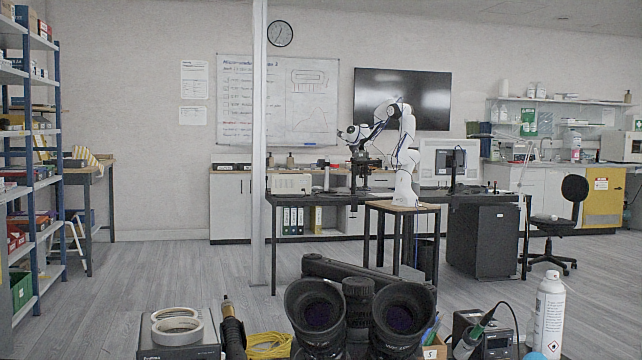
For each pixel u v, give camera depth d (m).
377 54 6.106
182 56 5.590
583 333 3.267
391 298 0.420
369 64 6.096
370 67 6.103
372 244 5.722
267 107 5.856
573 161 6.408
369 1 5.525
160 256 5.003
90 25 5.336
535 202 6.127
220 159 5.759
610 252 5.516
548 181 6.139
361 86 6.011
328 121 6.042
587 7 5.470
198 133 5.720
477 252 4.372
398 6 5.720
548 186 6.146
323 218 6.110
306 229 6.037
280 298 3.862
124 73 5.468
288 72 5.869
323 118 6.024
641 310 3.699
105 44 5.391
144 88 5.533
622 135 6.507
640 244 5.936
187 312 1.060
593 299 3.942
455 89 6.392
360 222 5.839
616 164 6.325
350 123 6.120
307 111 5.970
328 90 6.001
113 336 3.087
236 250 5.318
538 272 4.692
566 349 3.022
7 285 2.516
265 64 3.989
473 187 4.812
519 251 5.507
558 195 6.194
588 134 6.923
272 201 3.834
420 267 4.341
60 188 4.044
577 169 6.220
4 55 3.844
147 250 5.227
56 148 4.016
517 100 6.502
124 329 3.199
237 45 5.715
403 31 6.151
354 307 0.531
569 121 6.588
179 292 3.943
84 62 5.362
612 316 3.575
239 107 5.783
